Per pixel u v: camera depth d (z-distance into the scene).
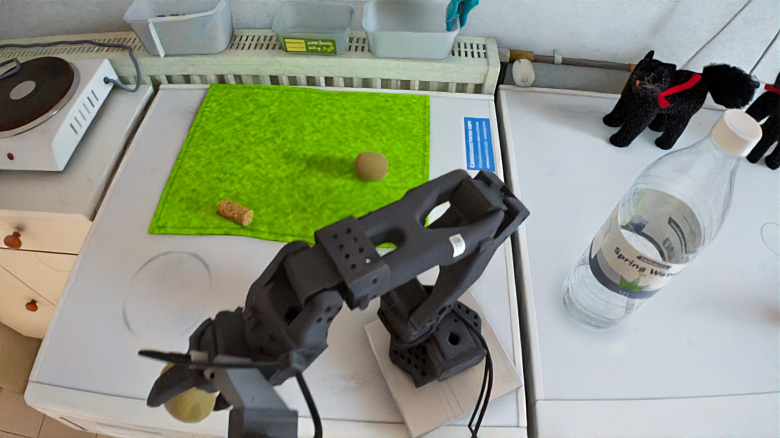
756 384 0.489
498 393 0.471
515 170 0.670
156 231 0.593
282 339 0.274
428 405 0.463
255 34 0.764
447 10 0.696
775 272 0.578
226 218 0.607
